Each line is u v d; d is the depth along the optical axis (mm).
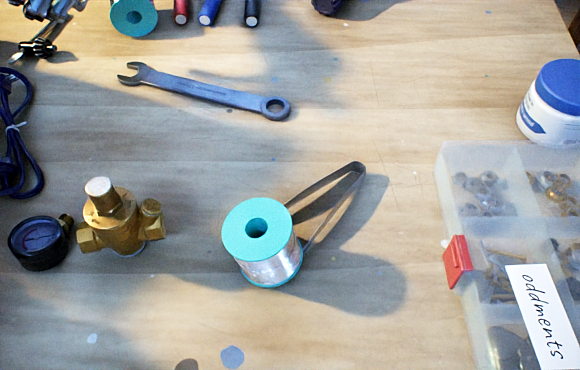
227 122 513
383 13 621
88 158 487
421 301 391
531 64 558
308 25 609
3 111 491
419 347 369
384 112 517
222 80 552
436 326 378
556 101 443
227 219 379
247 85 546
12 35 609
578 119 446
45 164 483
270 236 363
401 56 571
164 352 371
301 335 376
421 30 599
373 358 365
